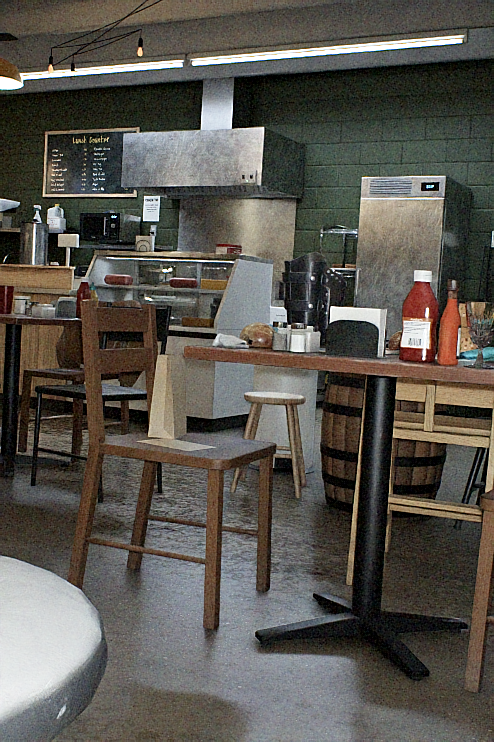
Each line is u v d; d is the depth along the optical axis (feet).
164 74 29.666
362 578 7.951
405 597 9.302
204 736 6.046
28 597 1.614
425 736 6.239
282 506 13.274
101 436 8.510
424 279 6.834
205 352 7.270
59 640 1.481
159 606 8.577
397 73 27.636
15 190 34.774
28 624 1.499
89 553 10.226
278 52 25.029
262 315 22.306
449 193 24.851
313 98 28.931
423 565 10.550
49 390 13.357
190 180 27.844
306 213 29.170
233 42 25.401
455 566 10.591
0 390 23.558
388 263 25.266
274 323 7.248
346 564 10.397
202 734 6.072
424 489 12.848
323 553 10.813
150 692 6.677
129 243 32.393
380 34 23.484
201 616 8.369
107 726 6.108
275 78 29.527
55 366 22.692
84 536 8.564
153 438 8.957
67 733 5.978
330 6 23.962
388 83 27.769
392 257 25.207
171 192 31.081
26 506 12.329
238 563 10.175
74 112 33.339
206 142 27.540
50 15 24.902
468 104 26.664
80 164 33.229
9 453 15.055
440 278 24.817
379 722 6.409
